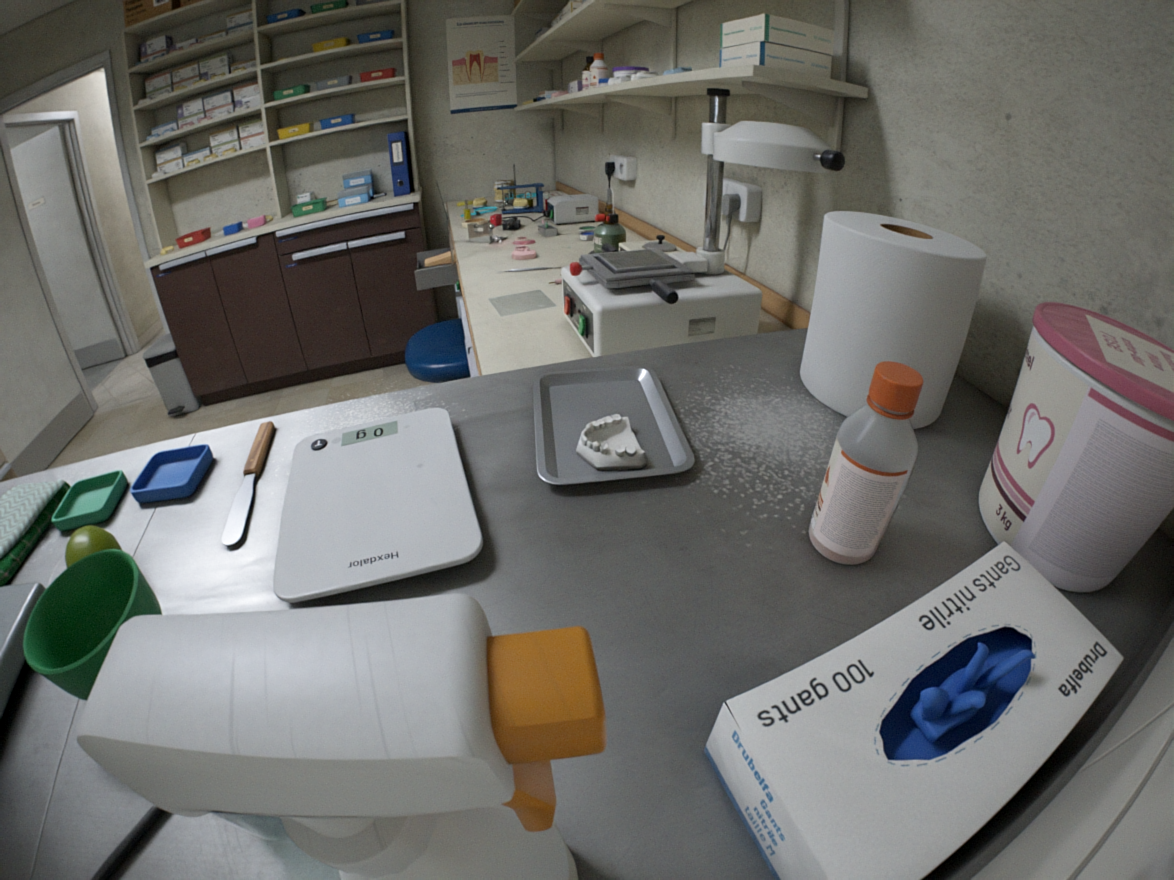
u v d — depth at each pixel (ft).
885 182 2.171
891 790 0.523
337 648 0.186
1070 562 0.944
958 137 1.668
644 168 4.971
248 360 7.305
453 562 1.123
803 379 1.916
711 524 1.303
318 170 7.163
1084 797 0.352
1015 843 0.403
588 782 0.753
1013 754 0.518
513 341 3.034
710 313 2.687
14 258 4.865
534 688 0.186
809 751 0.595
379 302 7.694
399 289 7.703
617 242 4.373
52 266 7.813
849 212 1.751
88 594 0.780
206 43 4.742
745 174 3.336
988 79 1.408
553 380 1.900
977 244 1.758
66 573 0.729
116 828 0.484
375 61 6.497
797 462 1.513
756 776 0.602
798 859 0.504
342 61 6.290
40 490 1.171
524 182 8.568
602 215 4.313
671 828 0.676
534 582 1.148
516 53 7.197
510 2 6.630
